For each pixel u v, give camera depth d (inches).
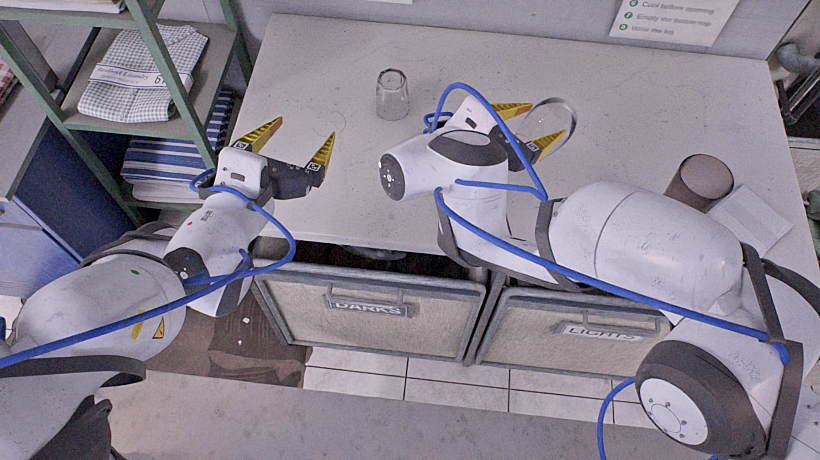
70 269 61.81
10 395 17.37
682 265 20.12
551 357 65.65
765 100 50.91
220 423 42.37
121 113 50.64
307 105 49.69
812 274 42.88
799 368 19.49
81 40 55.71
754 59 53.31
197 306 31.88
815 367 62.83
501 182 30.35
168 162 59.63
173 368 72.53
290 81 50.95
